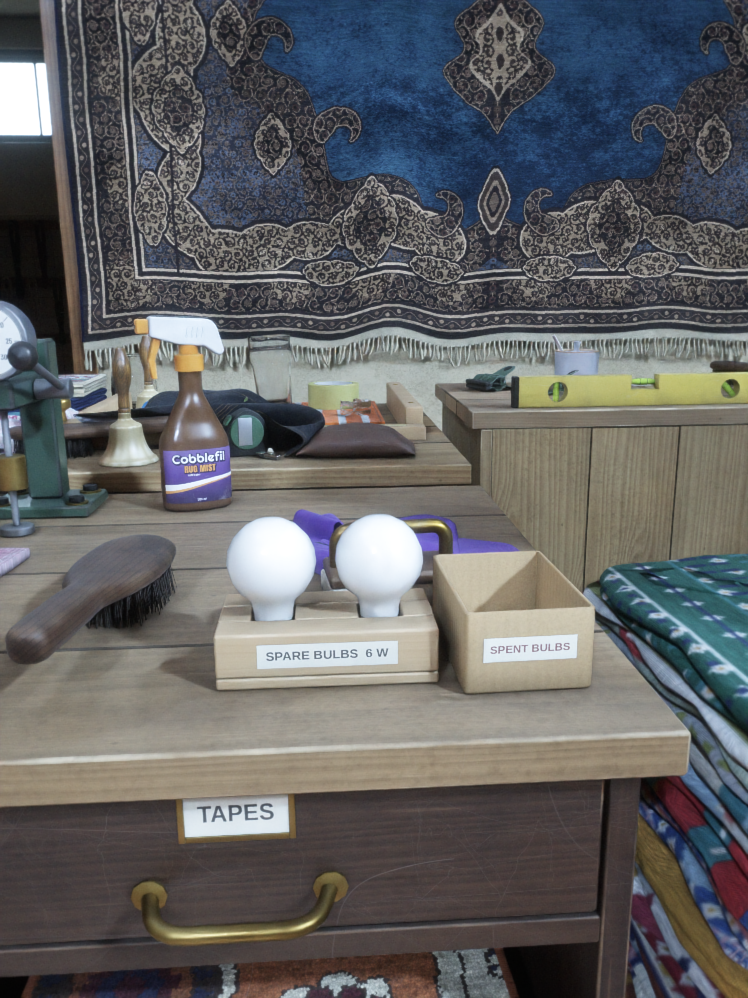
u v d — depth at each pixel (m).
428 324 2.881
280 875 0.519
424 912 0.533
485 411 1.393
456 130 2.749
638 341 2.985
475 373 2.973
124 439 1.173
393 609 0.572
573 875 0.534
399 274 2.811
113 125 2.656
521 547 0.851
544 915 0.544
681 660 0.686
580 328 2.919
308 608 0.583
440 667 0.579
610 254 2.857
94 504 1.002
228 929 0.482
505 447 1.407
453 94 2.721
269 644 0.540
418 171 2.753
